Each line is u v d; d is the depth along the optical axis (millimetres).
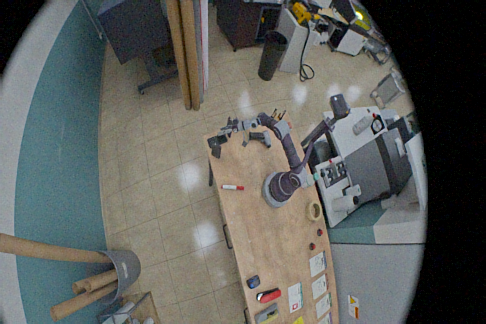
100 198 1687
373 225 421
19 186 576
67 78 1153
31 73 614
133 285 1592
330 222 754
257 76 1969
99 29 1935
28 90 616
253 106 1878
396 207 364
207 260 1611
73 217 1142
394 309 268
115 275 1155
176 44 1033
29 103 648
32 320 450
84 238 1238
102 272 1324
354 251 563
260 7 1362
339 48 2005
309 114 1845
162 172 1780
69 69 1174
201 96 1780
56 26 798
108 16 702
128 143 1869
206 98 1921
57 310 538
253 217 792
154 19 899
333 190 772
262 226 783
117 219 1718
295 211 785
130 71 2108
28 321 419
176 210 1706
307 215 763
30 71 598
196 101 1718
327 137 1014
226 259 1604
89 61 1643
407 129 587
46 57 763
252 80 1956
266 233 776
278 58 1535
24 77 545
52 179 932
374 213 500
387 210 415
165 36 1086
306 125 1816
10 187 496
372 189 595
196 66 1273
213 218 1676
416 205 237
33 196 703
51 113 934
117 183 1789
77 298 736
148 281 1595
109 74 2146
